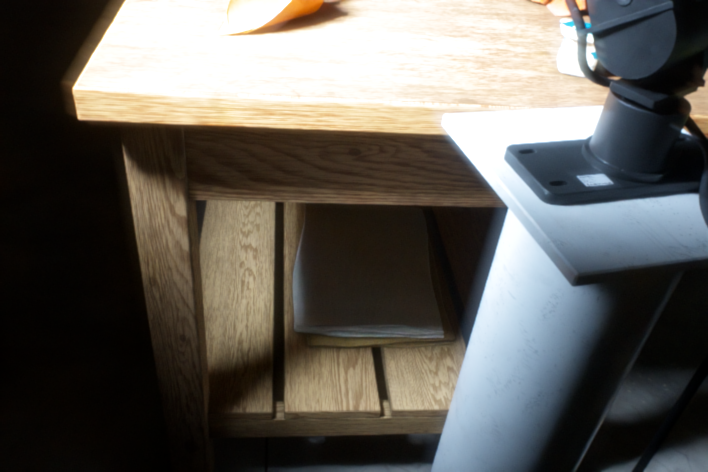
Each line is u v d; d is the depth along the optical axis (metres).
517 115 0.590
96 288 1.598
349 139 0.760
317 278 1.316
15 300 1.539
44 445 1.242
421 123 0.699
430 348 1.239
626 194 0.489
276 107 0.672
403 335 1.228
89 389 1.355
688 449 1.376
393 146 0.772
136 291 1.602
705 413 1.459
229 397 1.104
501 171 0.506
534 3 1.016
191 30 0.789
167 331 0.918
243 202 1.570
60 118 2.254
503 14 0.956
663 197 0.497
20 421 1.279
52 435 1.261
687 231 0.462
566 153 0.519
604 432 1.391
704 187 0.484
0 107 2.277
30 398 1.324
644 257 0.432
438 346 1.246
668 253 0.438
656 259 0.431
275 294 1.641
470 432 0.682
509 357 0.592
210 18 0.828
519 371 0.590
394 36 0.838
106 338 1.471
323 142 0.760
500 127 0.567
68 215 1.821
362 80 0.717
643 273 0.429
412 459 1.293
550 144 0.529
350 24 0.859
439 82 0.732
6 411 1.294
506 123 0.575
